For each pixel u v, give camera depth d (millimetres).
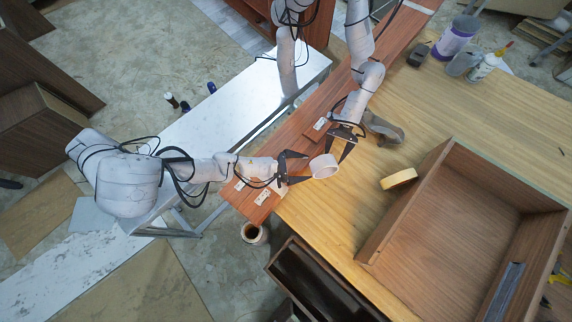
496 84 1037
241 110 1009
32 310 1354
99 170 328
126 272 1421
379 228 750
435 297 702
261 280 1389
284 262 1408
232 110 1010
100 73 2104
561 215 672
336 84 974
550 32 1960
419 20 1116
